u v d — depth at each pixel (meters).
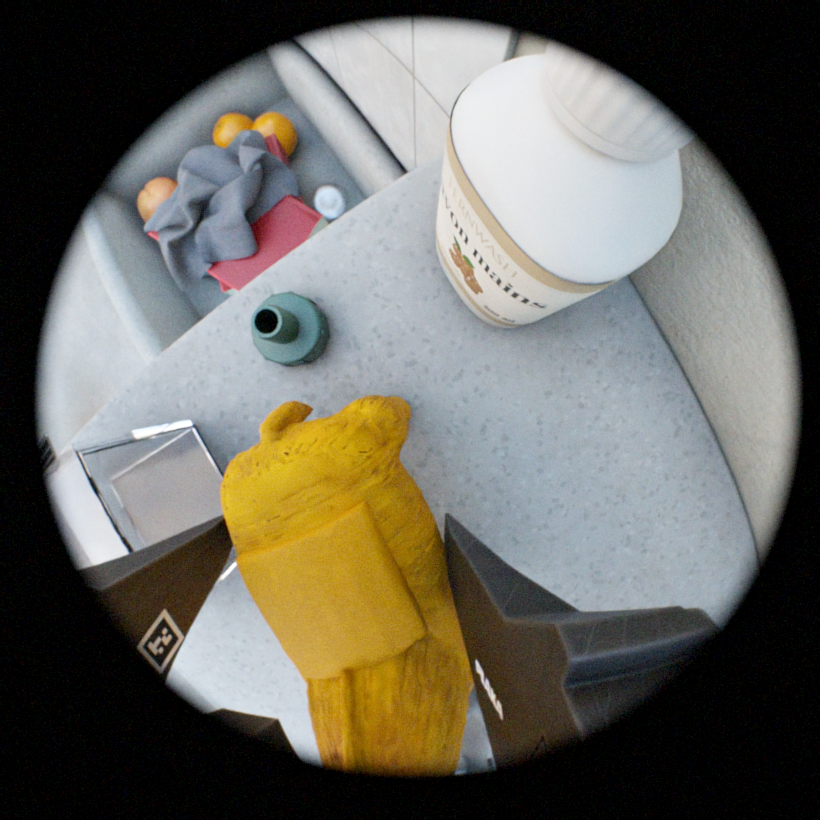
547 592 0.070
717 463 0.179
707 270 0.127
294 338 0.157
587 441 0.179
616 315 0.174
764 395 0.131
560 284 0.090
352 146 0.369
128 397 0.178
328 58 0.316
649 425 0.178
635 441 0.179
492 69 0.076
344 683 0.082
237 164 0.380
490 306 0.141
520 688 0.054
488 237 0.096
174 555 0.085
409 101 0.246
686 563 0.183
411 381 0.177
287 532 0.090
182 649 0.189
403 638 0.089
